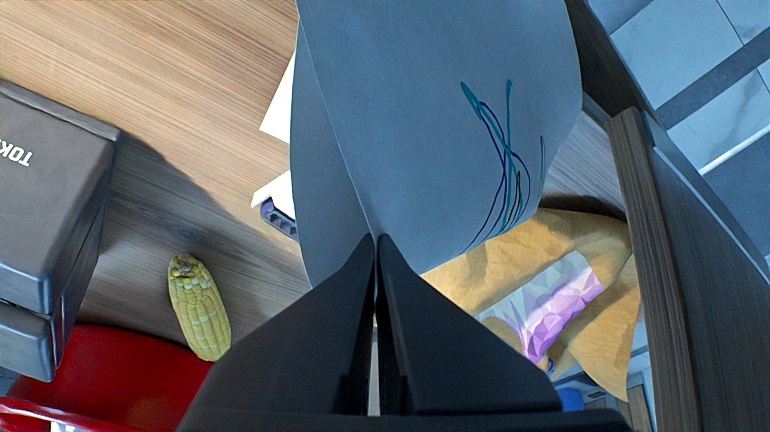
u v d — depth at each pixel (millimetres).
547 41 251
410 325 80
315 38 117
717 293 235
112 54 245
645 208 229
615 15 970
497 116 193
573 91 265
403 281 99
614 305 393
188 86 265
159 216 360
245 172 320
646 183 235
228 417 54
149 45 242
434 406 59
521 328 422
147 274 430
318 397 60
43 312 241
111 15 226
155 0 221
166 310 487
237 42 243
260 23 234
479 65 188
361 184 121
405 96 148
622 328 384
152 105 275
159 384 494
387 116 140
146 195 340
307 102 141
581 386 2844
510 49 217
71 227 233
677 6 936
